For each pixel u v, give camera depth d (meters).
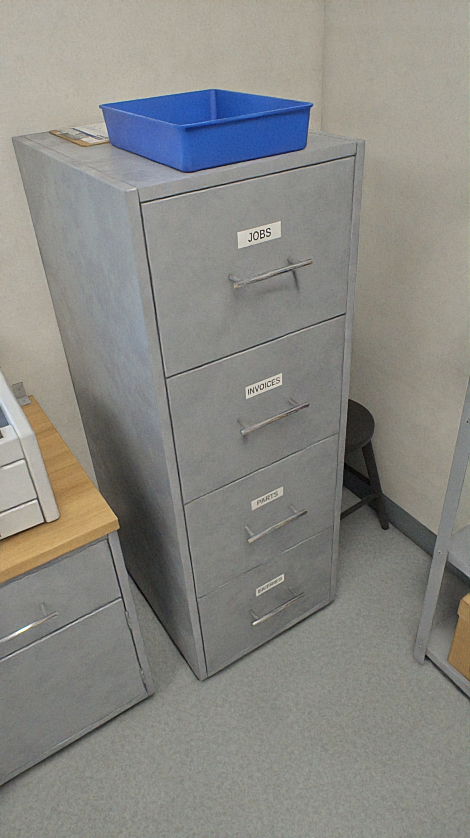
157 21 1.343
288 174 1.006
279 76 1.563
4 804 1.423
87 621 1.309
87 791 1.436
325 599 1.766
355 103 1.565
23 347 1.530
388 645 1.708
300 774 1.440
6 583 1.137
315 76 1.620
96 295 1.166
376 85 1.487
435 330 1.607
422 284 1.589
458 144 1.352
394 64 1.421
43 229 1.331
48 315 1.527
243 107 1.143
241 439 1.248
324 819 1.359
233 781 1.436
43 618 1.178
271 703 1.588
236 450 1.255
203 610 1.459
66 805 1.414
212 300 1.042
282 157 0.985
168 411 1.106
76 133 1.195
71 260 1.228
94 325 1.254
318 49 1.587
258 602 1.576
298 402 1.290
